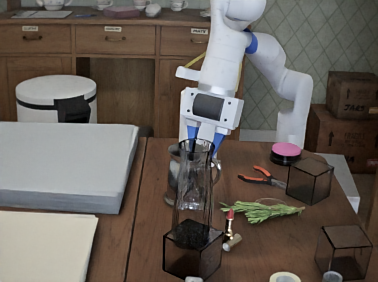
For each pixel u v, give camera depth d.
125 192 1.212
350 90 2.961
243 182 1.287
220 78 0.954
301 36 3.159
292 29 3.142
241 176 1.297
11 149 1.288
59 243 0.953
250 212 1.126
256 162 1.399
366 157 3.063
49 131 1.410
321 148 3.042
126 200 1.177
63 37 2.683
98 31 2.676
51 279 0.851
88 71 3.148
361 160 3.071
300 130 1.626
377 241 2.351
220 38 0.953
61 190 1.111
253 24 3.129
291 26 3.135
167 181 1.165
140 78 3.214
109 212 1.116
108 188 1.125
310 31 3.147
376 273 0.946
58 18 2.628
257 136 3.390
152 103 3.277
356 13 3.104
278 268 0.960
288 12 3.102
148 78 3.215
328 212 1.162
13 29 2.659
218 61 0.954
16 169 1.185
